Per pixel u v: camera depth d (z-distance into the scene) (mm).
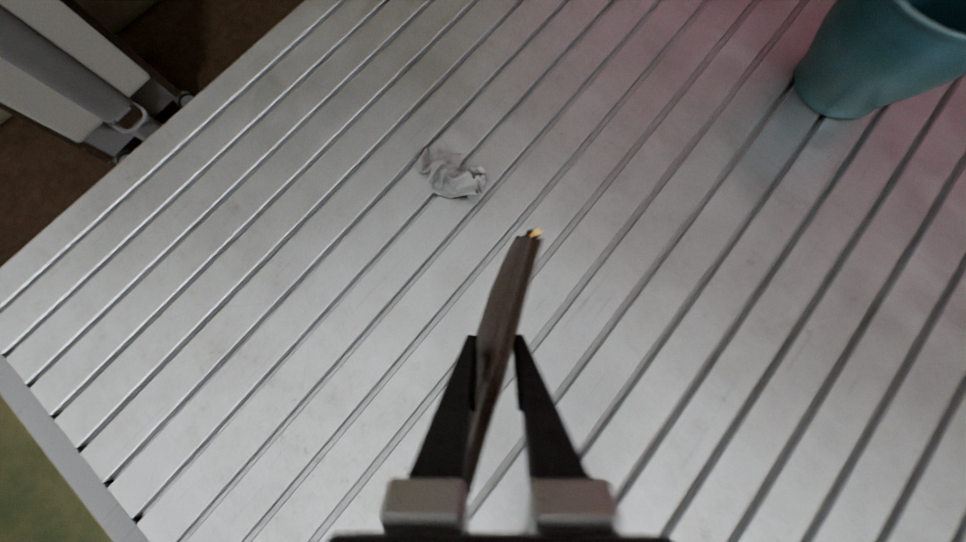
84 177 1603
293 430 460
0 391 491
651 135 540
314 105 578
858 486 419
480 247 509
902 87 440
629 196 518
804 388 447
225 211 539
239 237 528
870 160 516
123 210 547
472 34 599
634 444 440
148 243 532
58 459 466
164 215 542
